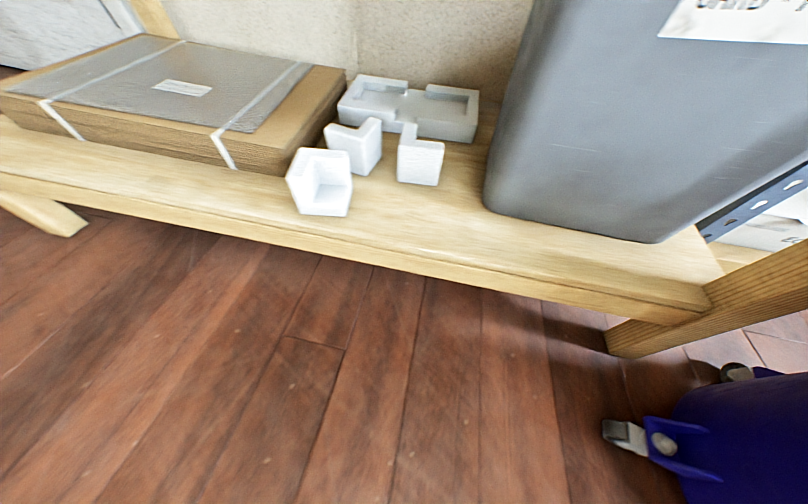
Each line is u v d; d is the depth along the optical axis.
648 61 0.250
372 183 0.481
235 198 0.440
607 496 0.397
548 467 0.410
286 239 0.446
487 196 0.435
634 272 0.388
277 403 0.441
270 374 0.466
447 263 0.402
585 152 0.326
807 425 0.283
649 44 0.242
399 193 0.468
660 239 0.404
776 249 0.533
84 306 0.527
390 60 0.721
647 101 0.273
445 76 0.722
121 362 0.471
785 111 0.259
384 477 0.393
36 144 0.491
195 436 0.414
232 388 0.452
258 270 0.588
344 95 0.590
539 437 0.431
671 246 0.420
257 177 0.474
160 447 0.406
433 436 0.423
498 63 0.678
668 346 0.443
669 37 0.236
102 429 0.417
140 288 0.552
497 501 0.385
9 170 0.462
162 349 0.485
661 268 0.394
